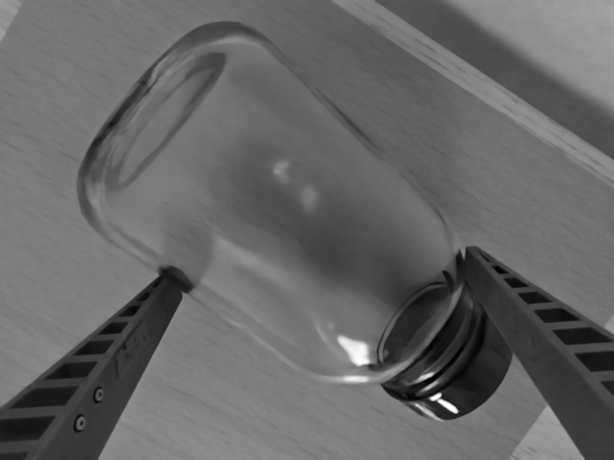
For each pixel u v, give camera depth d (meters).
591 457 0.076
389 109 0.188
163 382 0.200
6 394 0.202
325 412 0.200
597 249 0.191
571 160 0.188
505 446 0.199
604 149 0.230
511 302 0.105
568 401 0.082
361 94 0.188
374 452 0.201
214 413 0.201
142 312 0.115
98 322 0.198
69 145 0.192
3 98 0.191
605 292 0.192
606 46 0.161
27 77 0.190
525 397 0.197
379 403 0.199
